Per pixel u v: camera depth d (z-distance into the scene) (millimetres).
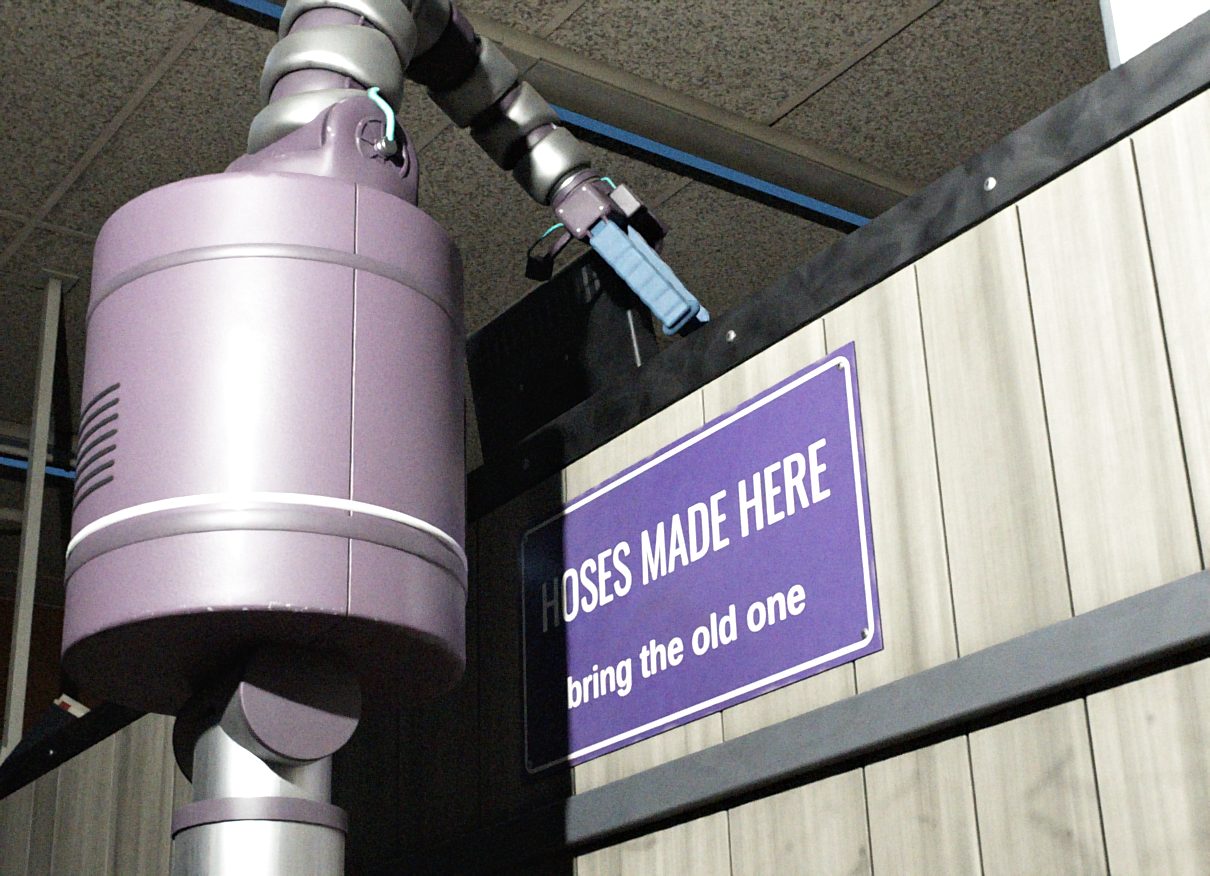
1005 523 1250
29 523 4551
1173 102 1205
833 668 1360
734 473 1501
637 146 4179
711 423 1539
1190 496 1133
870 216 4574
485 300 5028
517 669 1710
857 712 1307
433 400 1395
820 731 1334
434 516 1361
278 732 1298
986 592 1252
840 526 1383
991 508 1263
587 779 1585
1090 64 4109
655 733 1517
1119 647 1131
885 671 1315
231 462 1294
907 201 1398
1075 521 1201
